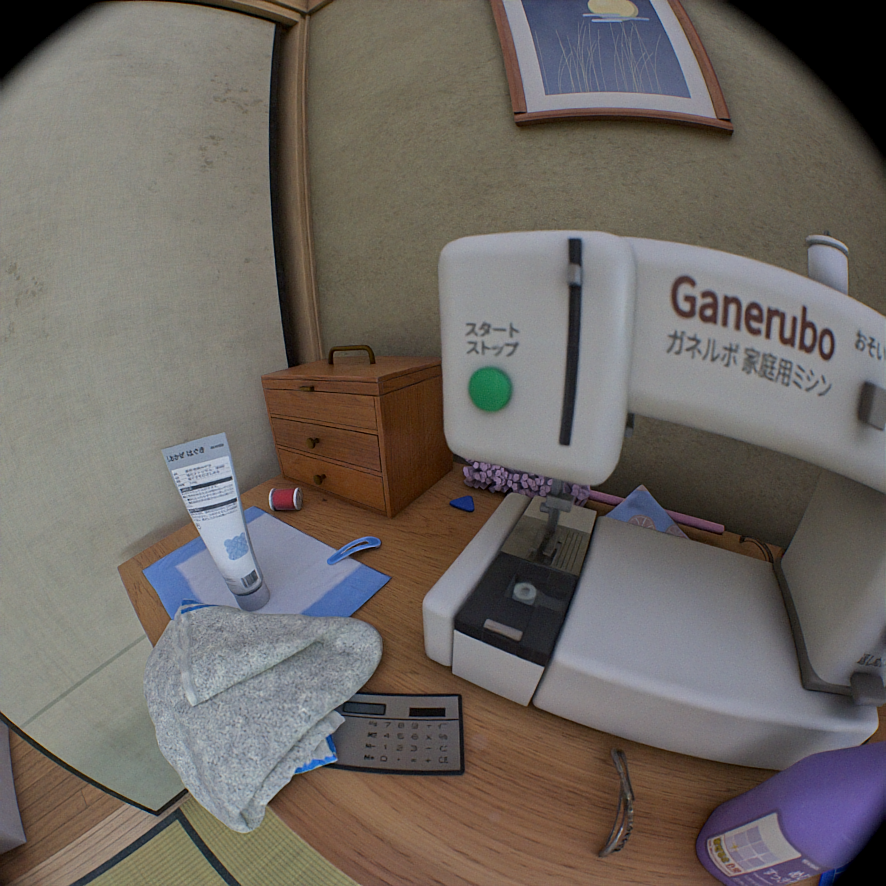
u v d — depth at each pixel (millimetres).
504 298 130
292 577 345
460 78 257
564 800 139
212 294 460
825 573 102
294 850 462
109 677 403
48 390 278
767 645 124
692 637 152
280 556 377
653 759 145
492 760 174
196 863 361
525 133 277
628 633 167
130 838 346
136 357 387
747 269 69
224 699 181
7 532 246
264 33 211
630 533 251
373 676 242
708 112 115
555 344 127
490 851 118
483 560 243
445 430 185
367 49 265
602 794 135
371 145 393
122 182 242
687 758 135
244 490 626
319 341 655
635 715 145
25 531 274
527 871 102
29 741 216
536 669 177
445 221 411
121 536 424
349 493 469
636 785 133
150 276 358
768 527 307
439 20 184
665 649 150
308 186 492
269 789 145
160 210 320
